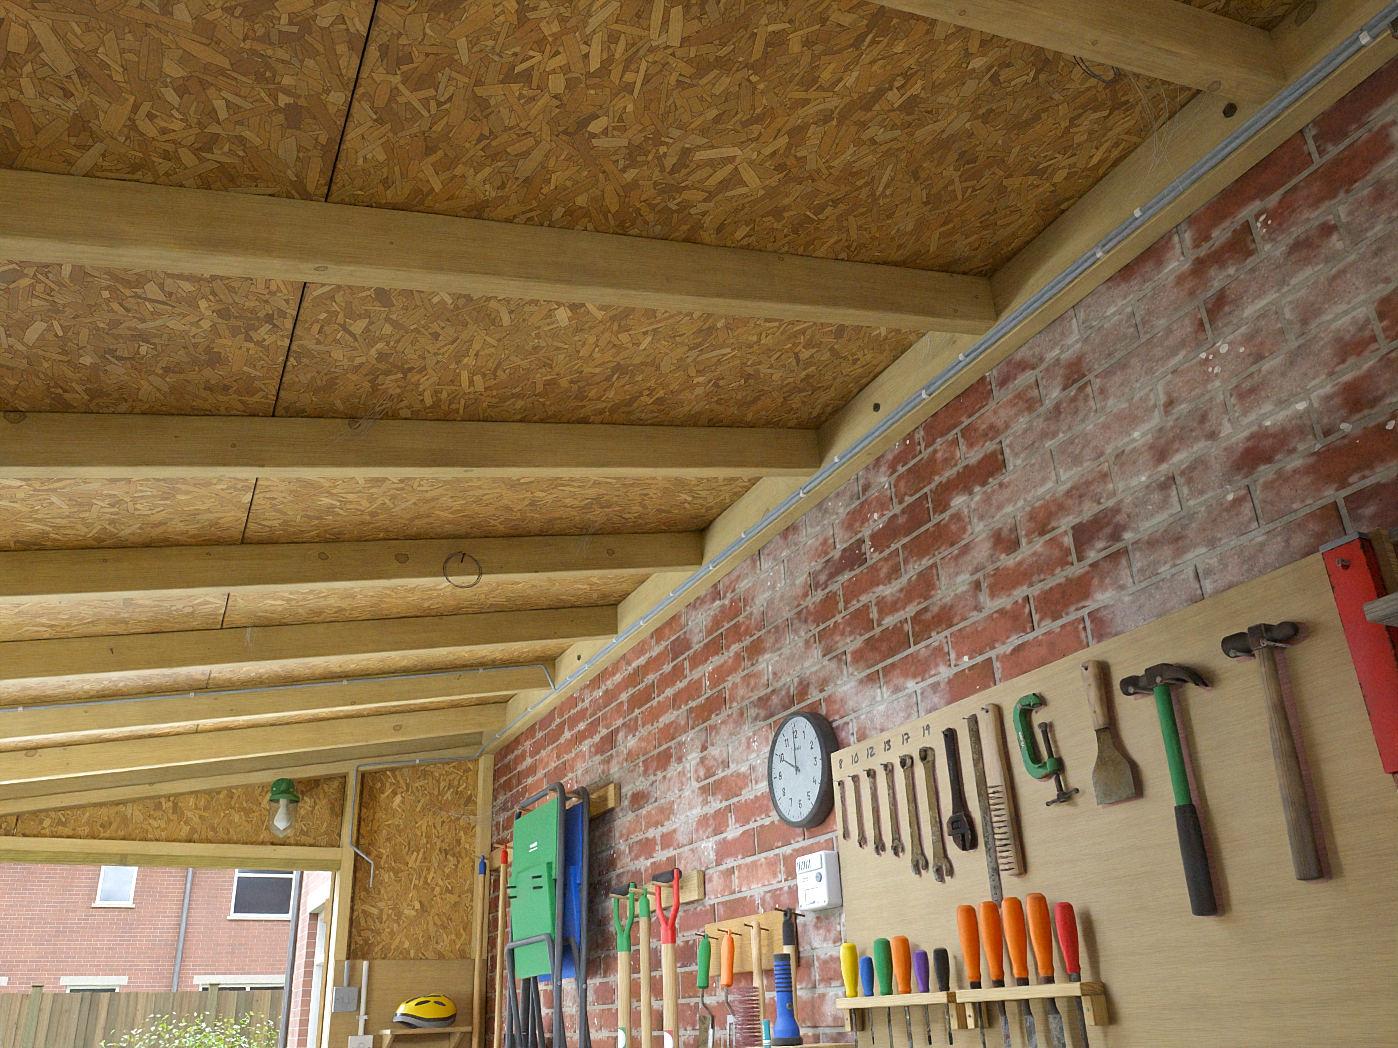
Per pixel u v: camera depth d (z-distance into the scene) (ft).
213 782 13.753
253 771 14.015
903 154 5.298
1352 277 4.580
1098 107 5.257
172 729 12.538
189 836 13.614
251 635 9.734
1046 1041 5.318
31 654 8.903
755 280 5.709
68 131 4.087
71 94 3.930
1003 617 6.261
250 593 9.000
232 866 13.478
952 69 4.795
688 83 4.546
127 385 5.771
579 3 4.037
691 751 9.718
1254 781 4.512
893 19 4.439
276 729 13.315
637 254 5.422
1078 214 5.949
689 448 7.624
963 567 6.655
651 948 9.858
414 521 8.299
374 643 10.193
